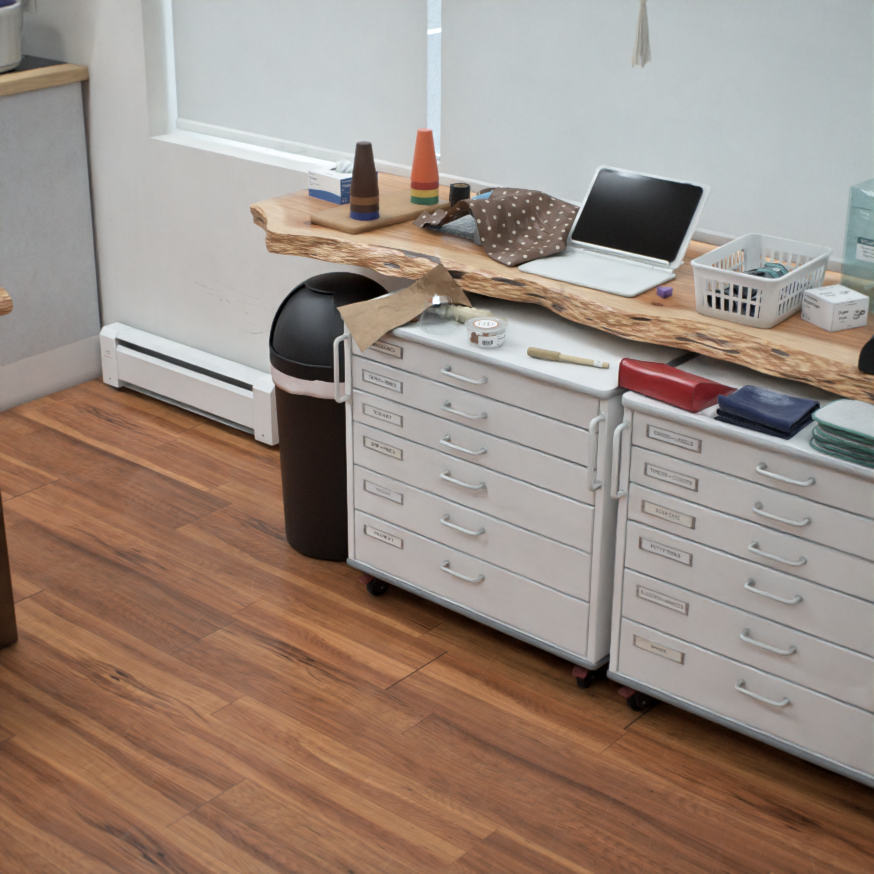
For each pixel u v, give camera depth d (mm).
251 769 2896
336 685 3159
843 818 2765
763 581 2747
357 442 3331
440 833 2727
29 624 3370
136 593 3497
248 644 3301
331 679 3179
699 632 2874
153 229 4372
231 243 4177
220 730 3011
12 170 4264
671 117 3287
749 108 3162
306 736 2995
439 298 3249
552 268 3171
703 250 3320
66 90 4330
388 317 3172
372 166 3421
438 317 3195
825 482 2606
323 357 3426
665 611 2910
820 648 2712
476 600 3235
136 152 4320
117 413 4439
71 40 4358
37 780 2859
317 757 2932
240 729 3015
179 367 4364
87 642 3304
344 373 3428
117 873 2623
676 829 2738
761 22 3087
